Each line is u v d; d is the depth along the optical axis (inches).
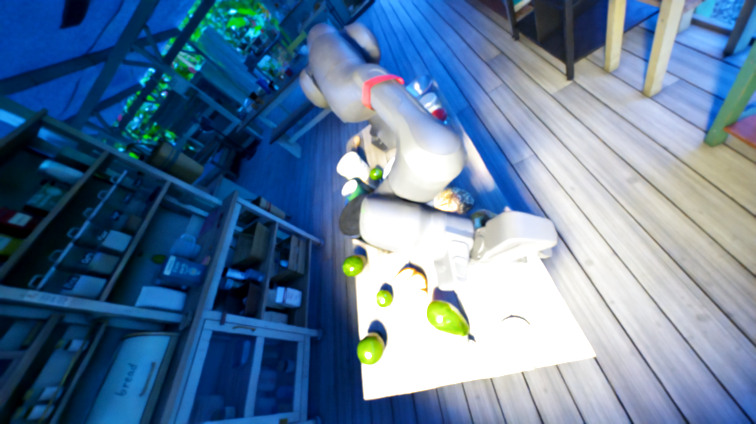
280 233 97.92
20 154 52.17
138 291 58.50
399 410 53.53
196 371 47.21
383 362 27.13
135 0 137.62
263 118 134.39
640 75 56.07
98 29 132.27
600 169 52.17
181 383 44.74
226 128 195.96
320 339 75.02
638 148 49.94
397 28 148.86
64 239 51.98
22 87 115.23
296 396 61.06
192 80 220.72
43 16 99.63
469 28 104.41
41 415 38.37
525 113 69.22
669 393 34.65
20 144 48.51
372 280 33.10
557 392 40.98
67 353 44.30
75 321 45.90
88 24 121.96
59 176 47.99
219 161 192.84
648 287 40.40
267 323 63.06
